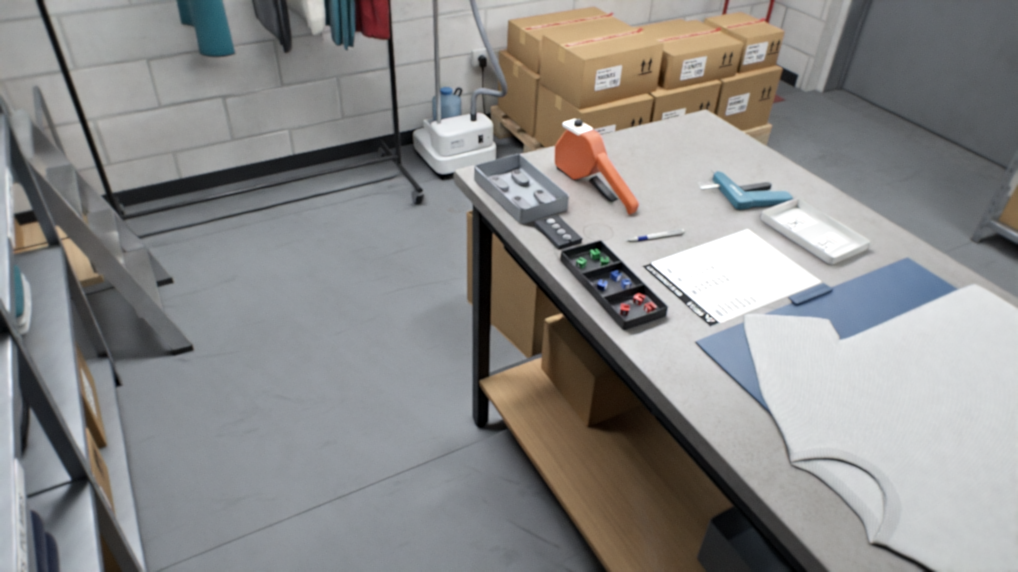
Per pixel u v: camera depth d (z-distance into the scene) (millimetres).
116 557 1639
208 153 3282
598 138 1683
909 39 3999
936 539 1023
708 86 3368
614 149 1902
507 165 1788
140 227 3116
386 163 3600
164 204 3259
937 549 1011
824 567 997
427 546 1991
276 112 3325
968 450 1147
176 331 2481
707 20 3559
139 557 1812
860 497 1076
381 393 2420
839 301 1433
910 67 4038
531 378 2191
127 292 2327
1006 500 1076
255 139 3351
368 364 2522
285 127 3387
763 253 1558
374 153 3675
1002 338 1356
